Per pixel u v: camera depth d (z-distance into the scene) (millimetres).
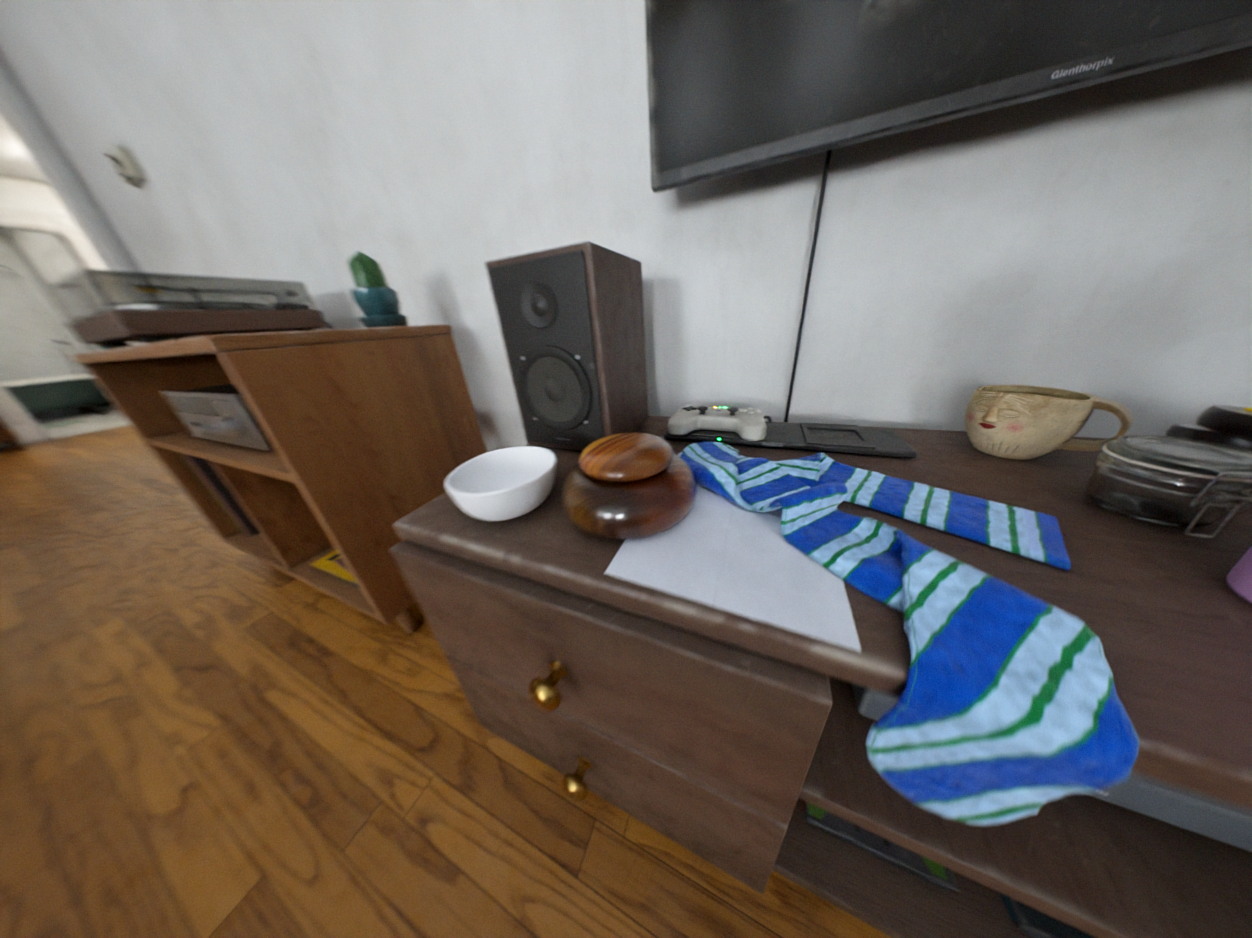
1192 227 355
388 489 656
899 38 323
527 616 277
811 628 193
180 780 540
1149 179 353
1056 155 371
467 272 762
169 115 948
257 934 392
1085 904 205
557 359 421
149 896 426
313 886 424
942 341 477
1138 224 368
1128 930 195
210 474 939
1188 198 349
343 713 619
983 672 157
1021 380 461
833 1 330
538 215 638
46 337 4361
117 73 961
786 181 472
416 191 725
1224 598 191
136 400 841
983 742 153
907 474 353
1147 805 227
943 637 173
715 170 425
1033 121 367
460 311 820
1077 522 262
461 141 637
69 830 493
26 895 435
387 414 641
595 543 283
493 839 451
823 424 478
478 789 501
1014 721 145
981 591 186
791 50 355
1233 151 328
